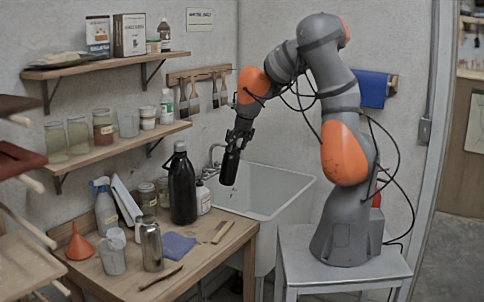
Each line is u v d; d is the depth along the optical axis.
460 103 3.045
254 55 2.146
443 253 2.716
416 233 1.866
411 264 1.921
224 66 2.079
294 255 1.319
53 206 1.323
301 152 2.152
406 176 1.844
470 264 2.522
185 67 1.840
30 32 1.111
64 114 1.307
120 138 1.444
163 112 1.612
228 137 1.566
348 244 1.230
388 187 1.915
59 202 1.346
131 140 1.418
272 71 1.333
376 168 1.202
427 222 1.833
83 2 1.268
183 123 1.651
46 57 1.073
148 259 1.229
